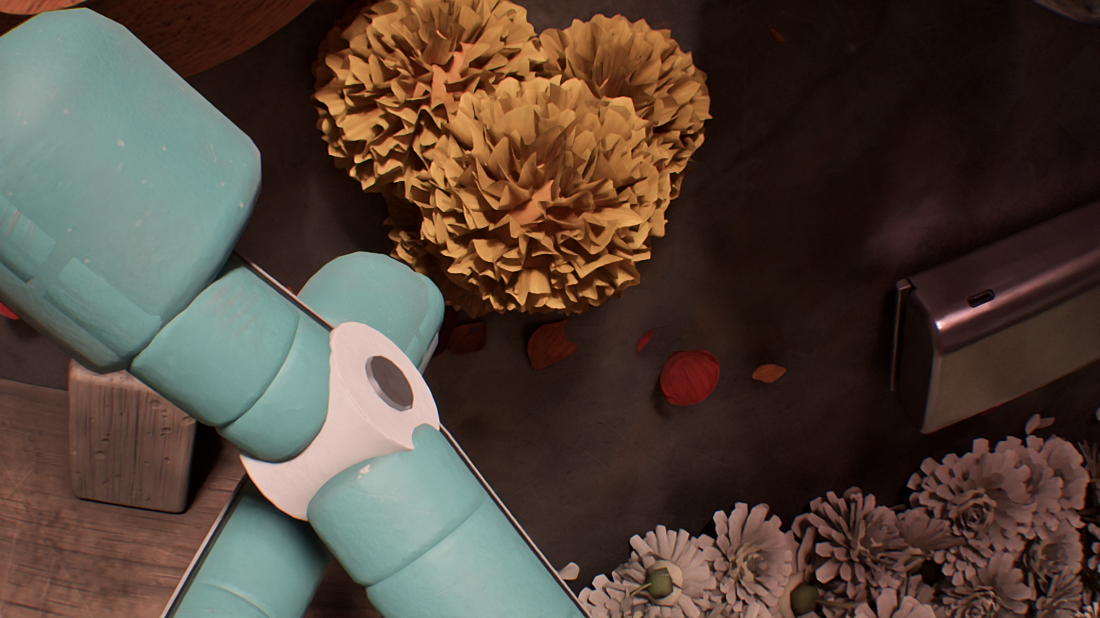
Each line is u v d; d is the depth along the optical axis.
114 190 0.056
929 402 0.266
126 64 0.058
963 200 0.253
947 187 0.248
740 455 0.310
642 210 0.163
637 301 0.249
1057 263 0.249
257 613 0.088
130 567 0.189
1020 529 0.322
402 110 0.164
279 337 0.066
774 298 0.261
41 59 0.052
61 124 0.052
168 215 0.058
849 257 0.257
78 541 0.187
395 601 0.070
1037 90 0.231
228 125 0.067
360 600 0.212
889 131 0.229
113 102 0.056
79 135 0.053
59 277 0.056
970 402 0.271
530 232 0.155
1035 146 0.246
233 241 0.063
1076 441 0.384
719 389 0.283
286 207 0.202
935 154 0.239
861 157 0.233
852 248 0.255
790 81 0.212
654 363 0.267
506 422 0.269
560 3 0.186
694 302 0.254
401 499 0.069
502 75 0.170
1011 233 0.269
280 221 0.204
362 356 0.074
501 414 0.266
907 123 0.229
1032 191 0.258
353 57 0.163
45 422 0.208
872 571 0.316
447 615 0.069
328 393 0.069
